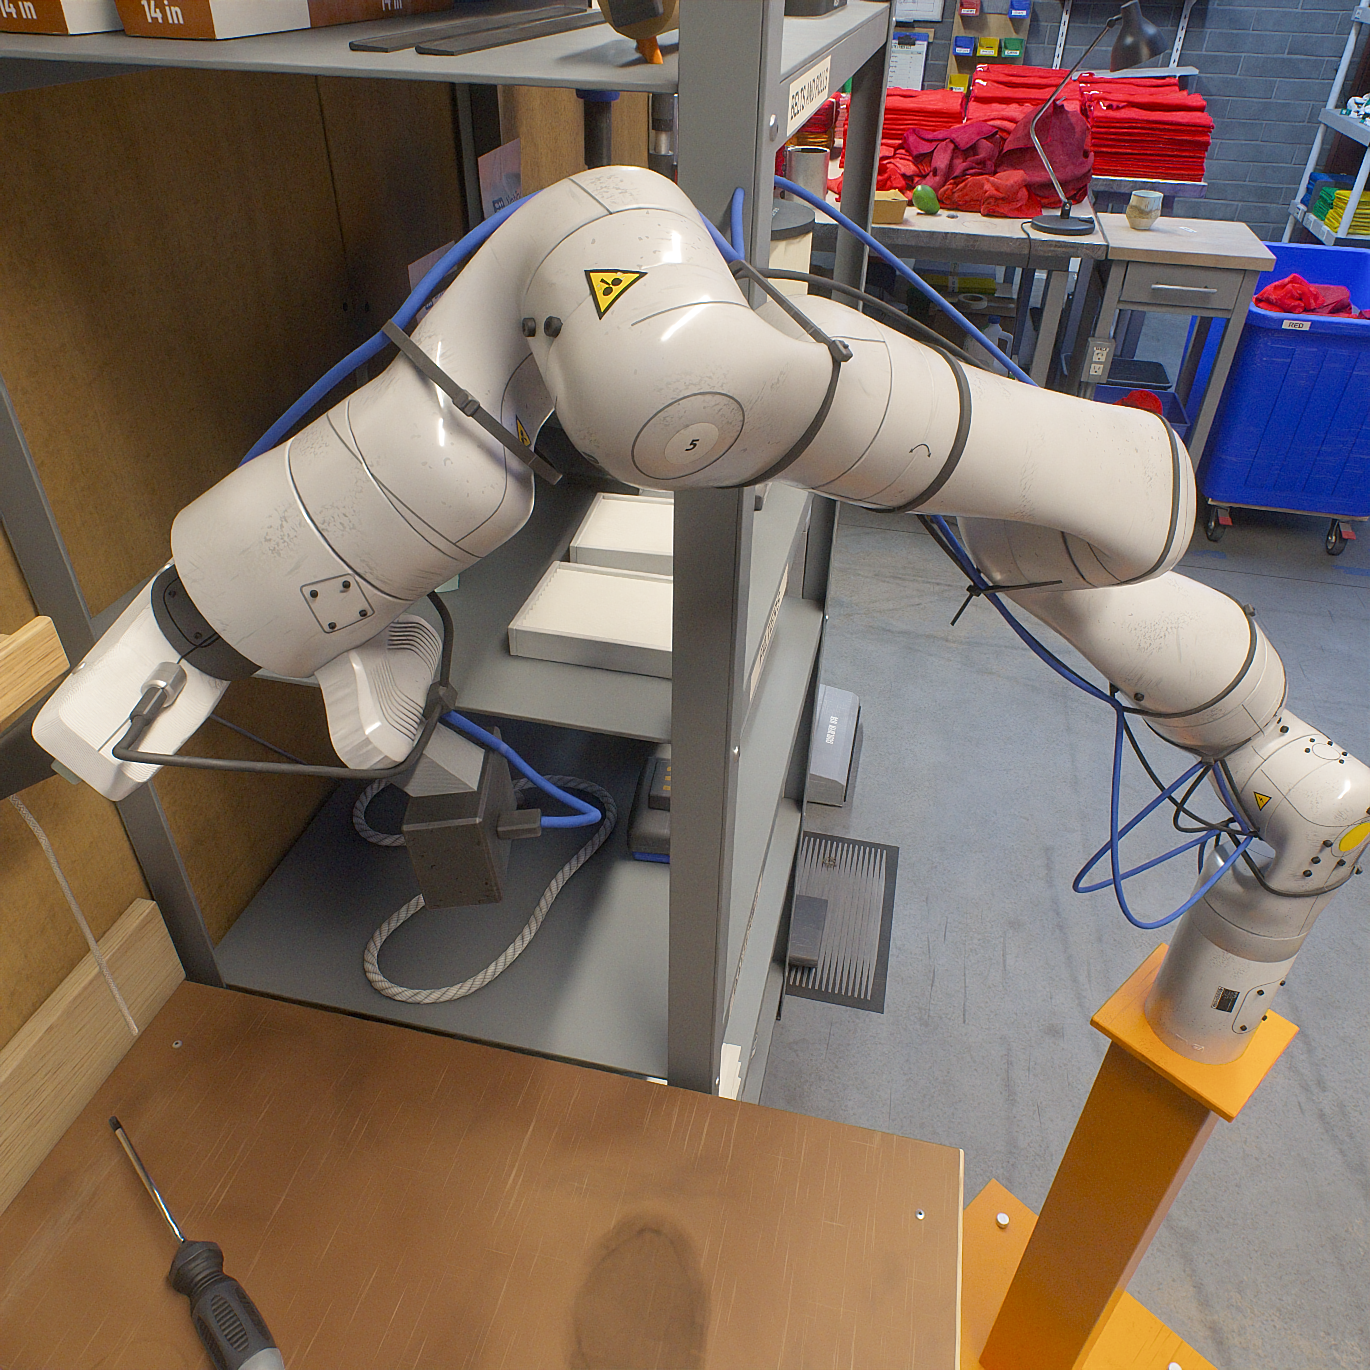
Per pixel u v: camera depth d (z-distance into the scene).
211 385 0.815
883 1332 0.655
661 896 0.974
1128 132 3.684
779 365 0.321
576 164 1.533
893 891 2.144
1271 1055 0.961
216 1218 0.703
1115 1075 1.024
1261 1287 1.528
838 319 0.372
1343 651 2.921
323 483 0.338
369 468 0.333
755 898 0.984
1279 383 3.092
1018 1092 1.778
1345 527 3.317
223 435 0.838
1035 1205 1.620
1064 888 2.164
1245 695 0.653
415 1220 0.705
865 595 3.110
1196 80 5.627
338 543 0.342
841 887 2.146
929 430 0.402
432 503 0.336
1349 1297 1.519
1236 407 3.175
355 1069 0.797
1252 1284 1.531
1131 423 0.500
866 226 1.136
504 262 0.334
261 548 0.343
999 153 3.291
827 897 2.122
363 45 0.498
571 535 0.828
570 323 0.311
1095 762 2.500
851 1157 0.748
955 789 2.409
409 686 0.403
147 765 0.352
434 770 0.419
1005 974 1.980
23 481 0.614
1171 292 2.930
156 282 0.741
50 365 0.662
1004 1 5.596
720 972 0.739
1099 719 2.639
